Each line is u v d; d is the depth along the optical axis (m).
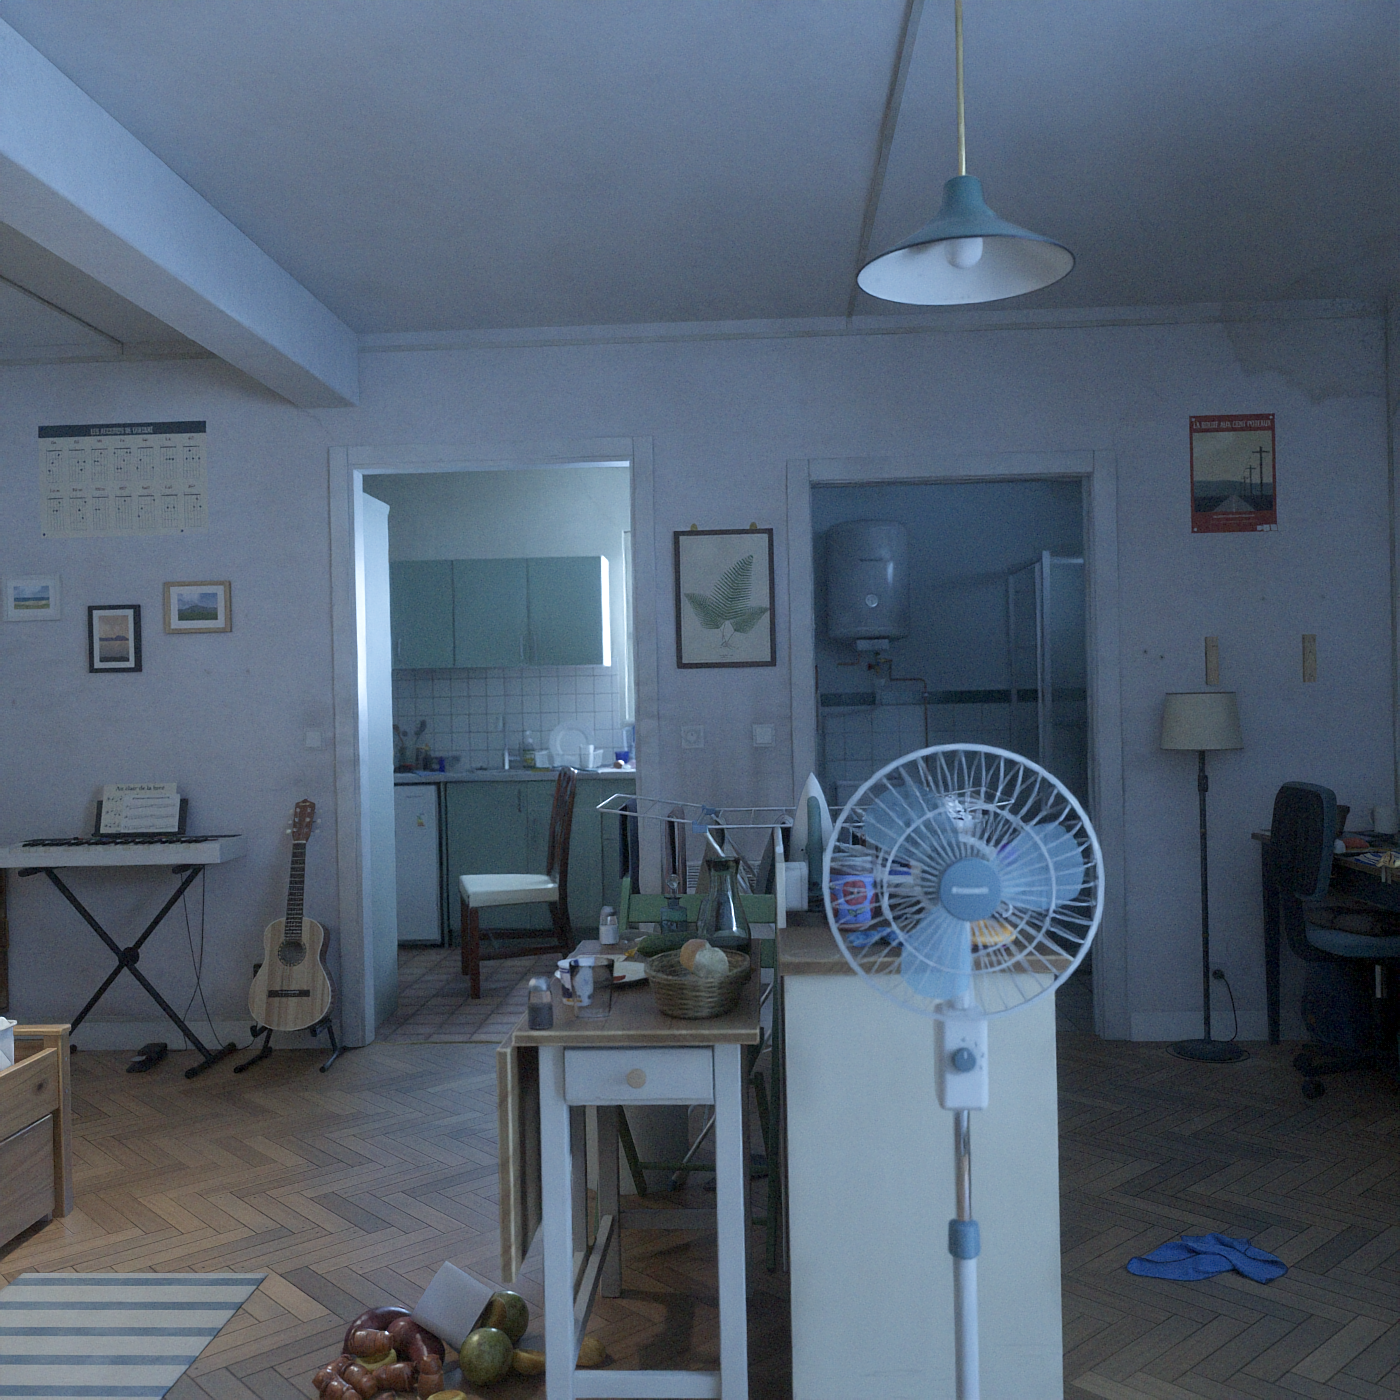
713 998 2.138
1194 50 2.871
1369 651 4.734
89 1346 2.635
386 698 5.457
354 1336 2.503
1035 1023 2.061
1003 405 4.796
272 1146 3.826
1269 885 4.663
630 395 4.865
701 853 4.859
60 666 4.979
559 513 7.395
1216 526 4.756
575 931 6.877
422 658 7.104
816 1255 2.080
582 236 3.937
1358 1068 4.096
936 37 2.790
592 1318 2.716
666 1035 2.078
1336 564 4.739
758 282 4.409
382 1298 2.829
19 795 4.989
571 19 2.684
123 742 4.968
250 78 2.905
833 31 2.755
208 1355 2.596
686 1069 2.103
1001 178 3.562
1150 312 4.768
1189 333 4.761
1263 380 4.749
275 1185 3.513
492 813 6.836
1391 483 4.706
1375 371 4.729
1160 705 4.772
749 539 4.831
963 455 4.788
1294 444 4.744
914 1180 2.072
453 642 7.102
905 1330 2.073
